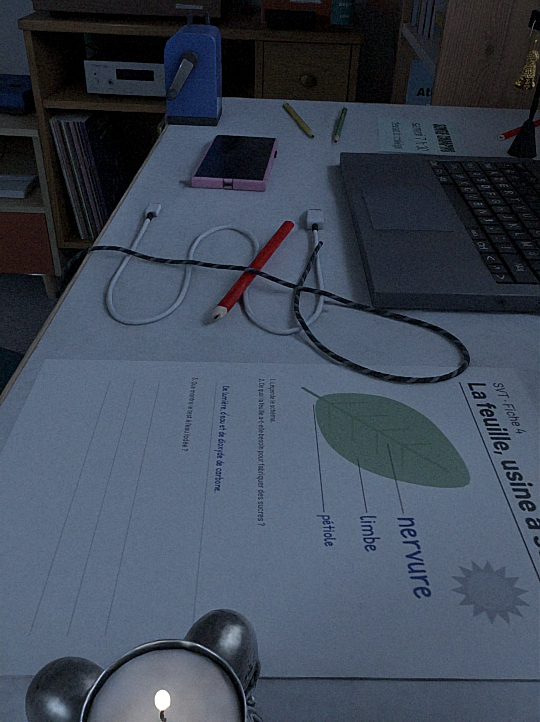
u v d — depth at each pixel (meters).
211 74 0.835
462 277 0.505
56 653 0.263
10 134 1.663
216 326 0.469
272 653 0.266
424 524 0.323
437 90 1.012
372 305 0.492
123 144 1.979
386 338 0.463
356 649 0.268
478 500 0.337
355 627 0.276
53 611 0.278
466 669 0.263
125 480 0.341
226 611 0.189
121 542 0.309
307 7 1.560
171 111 0.862
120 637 0.270
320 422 0.383
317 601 0.286
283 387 0.410
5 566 0.296
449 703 0.254
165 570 0.297
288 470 0.351
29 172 1.983
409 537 0.316
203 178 0.683
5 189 1.825
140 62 1.608
